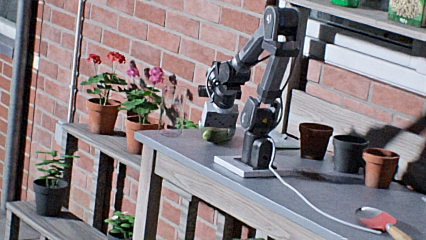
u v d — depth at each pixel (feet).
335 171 11.056
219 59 13.477
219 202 10.673
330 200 10.100
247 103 10.576
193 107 13.936
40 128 17.198
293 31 10.374
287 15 10.254
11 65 17.915
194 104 13.928
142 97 14.040
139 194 11.736
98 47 15.748
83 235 14.161
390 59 11.477
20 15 17.157
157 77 13.876
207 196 10.826
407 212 10.026
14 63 17.327
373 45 11.668
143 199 11.677
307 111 12.042
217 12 13.487
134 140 14.101
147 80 14.748
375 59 11.564
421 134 10.886
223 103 11.146
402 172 10.939
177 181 11.230
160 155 11.465
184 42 14.060
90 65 15.936
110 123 14.861
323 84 12.002
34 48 17.255
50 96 16.923
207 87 11.219
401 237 8.996
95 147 14.499
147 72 14.743
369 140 11.295
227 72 10.926
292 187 10.266
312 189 10.366
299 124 11.421
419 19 10.380
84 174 16.137
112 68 14.981
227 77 10.930
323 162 11.328
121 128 15.317
